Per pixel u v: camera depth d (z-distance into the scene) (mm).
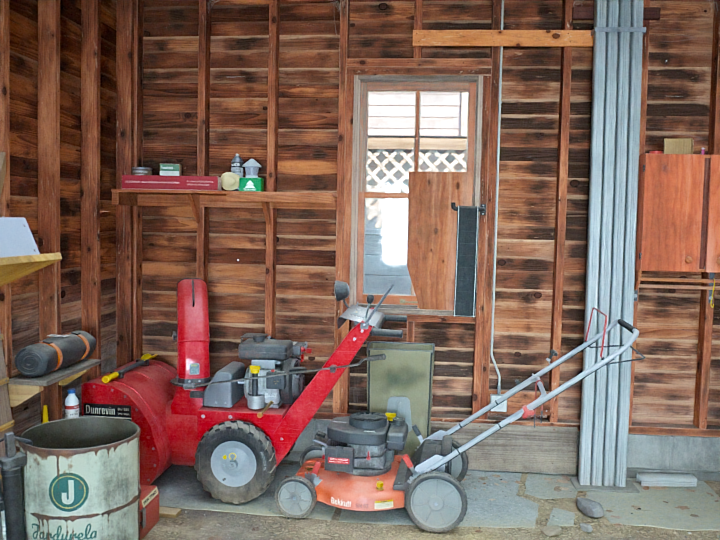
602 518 3378
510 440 3963
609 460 3759
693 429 3882
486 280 3943
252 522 3262
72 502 2155
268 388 3559
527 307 4021
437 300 3954
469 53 3959
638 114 3681
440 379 4098
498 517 3368
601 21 3683
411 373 3760
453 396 4097
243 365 3827
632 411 4004
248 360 4206
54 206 3261
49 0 3198
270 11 3962
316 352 4163
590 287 3737
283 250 4138
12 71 3044
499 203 4000
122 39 4010
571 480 3851
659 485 3796
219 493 3438
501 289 4028
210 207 4166
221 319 4207
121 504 2245
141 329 4240
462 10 3949
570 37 3789
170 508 3342
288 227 4129
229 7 4076
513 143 3971
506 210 3996
